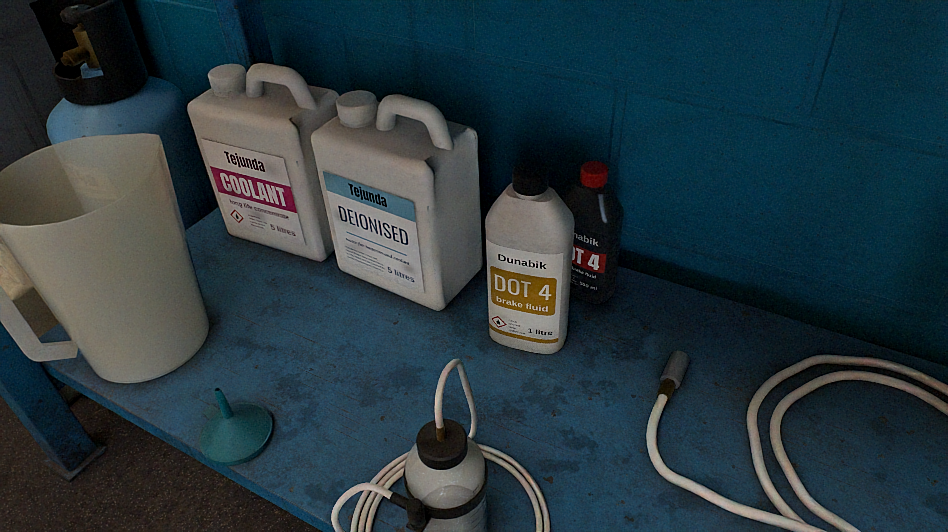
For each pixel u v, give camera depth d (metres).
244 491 0.962
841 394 0.805
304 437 0.788
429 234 0.843
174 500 0.955
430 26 0.978
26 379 0.881
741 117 0.833
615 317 0.917
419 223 0.837
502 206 0.754
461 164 0.842
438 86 1.036
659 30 0.819
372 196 0.852
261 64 0.902
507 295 0.821
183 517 0.934
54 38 1.044
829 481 0.718
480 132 1.048
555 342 0.855
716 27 0.784
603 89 0.902
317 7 1.061
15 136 1.133
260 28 1.058
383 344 0.895
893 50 0.708
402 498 0.594
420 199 0.811
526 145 1.020
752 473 0.730
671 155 0.911
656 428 0.763
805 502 0.693
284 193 0.948
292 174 0.921
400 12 0.989
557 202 0.747
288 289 0.985
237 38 1.044
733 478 0.726
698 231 0.960
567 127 0.965
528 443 0.771
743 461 0.742
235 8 1.008
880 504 0.696
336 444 0.779
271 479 0.747
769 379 0.814
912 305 0.866
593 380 0.836
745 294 0.986
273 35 1.145
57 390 0.928
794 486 0.707
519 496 0.721
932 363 0.834
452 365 0.588
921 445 0.747
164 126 1.074
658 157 0.923
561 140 0.984
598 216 0.845
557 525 0.694
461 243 0.909
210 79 0.929
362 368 0.865
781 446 0.742
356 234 0.918
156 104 1.076
